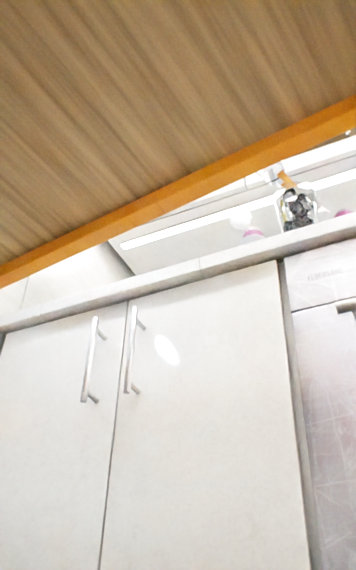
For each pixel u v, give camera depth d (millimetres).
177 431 847
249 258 978
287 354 852
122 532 788
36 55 613
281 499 718
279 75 623
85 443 910
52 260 840
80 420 943
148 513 788
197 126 679
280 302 907
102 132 690
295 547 676
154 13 574
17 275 870
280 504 715
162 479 810
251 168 693
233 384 852
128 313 1047
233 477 764
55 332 1106
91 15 577
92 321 1012
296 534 685
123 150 710
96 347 1030
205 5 566
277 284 931
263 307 915
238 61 612
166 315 1000
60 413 973
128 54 609
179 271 1024
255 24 579
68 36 595
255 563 686
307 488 732
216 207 1603
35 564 818
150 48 603
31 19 582
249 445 781
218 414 833
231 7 567
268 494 729
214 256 1007
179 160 720
